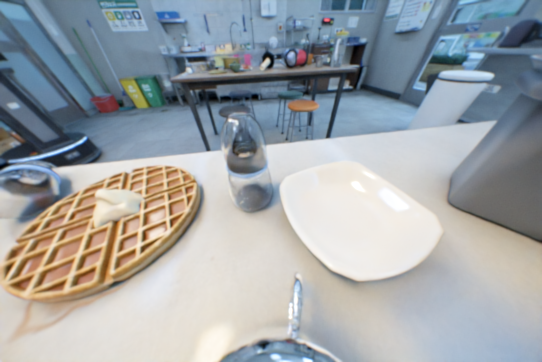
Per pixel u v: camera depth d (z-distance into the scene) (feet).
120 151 6.086
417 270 0.434
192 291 0.413
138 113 9.883
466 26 6.969
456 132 1.080
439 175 0.739
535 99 0.402
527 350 0.317
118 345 0.340
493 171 0.466
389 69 10.818
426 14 8.295
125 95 10.713
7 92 3.836
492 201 0.502
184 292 0.411
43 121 4.418
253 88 10.692
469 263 0.444
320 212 0.566
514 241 0.488
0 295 0.419
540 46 4.466
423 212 0.463
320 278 0.426
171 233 0.492
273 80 4.253
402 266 0.357
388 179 0.729
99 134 7.458
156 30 9.471
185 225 0.542
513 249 0.469
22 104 4.057
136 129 7.803
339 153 0.918
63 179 0.807
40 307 0.396
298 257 0.471
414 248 0.397
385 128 6.965
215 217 0.593
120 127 8.086
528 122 0.393
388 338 0.336
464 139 1.000
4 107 3.835
